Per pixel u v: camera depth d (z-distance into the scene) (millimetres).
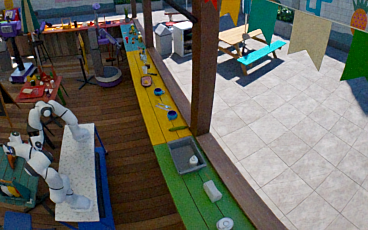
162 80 2313
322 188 848
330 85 2648
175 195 800
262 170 1445
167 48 4993
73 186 898
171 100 1929
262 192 1134
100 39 3481
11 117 2158
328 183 868
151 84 2258
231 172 915
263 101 2773
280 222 400
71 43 4848
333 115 1903
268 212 507
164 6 11060
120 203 1155
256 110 2586
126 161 1793
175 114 1683
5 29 3069
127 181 1479
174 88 2087
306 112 2211
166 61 4629
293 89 2893
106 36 3535
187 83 3636
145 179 1525
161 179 1529
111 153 1906
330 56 3693
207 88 1241
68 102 2911
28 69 3489
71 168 1087
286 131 1969
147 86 2180
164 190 1368
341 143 1330
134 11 5273
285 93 2843
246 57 3665
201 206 691
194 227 531
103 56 4929
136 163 1771
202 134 1350
